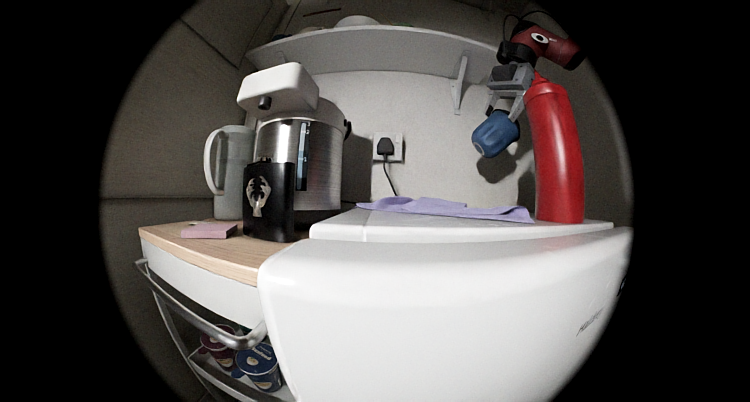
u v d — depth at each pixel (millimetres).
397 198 361
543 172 143
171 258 129
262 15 378
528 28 139
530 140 482
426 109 510
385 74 511
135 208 157
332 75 523
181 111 251
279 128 276
